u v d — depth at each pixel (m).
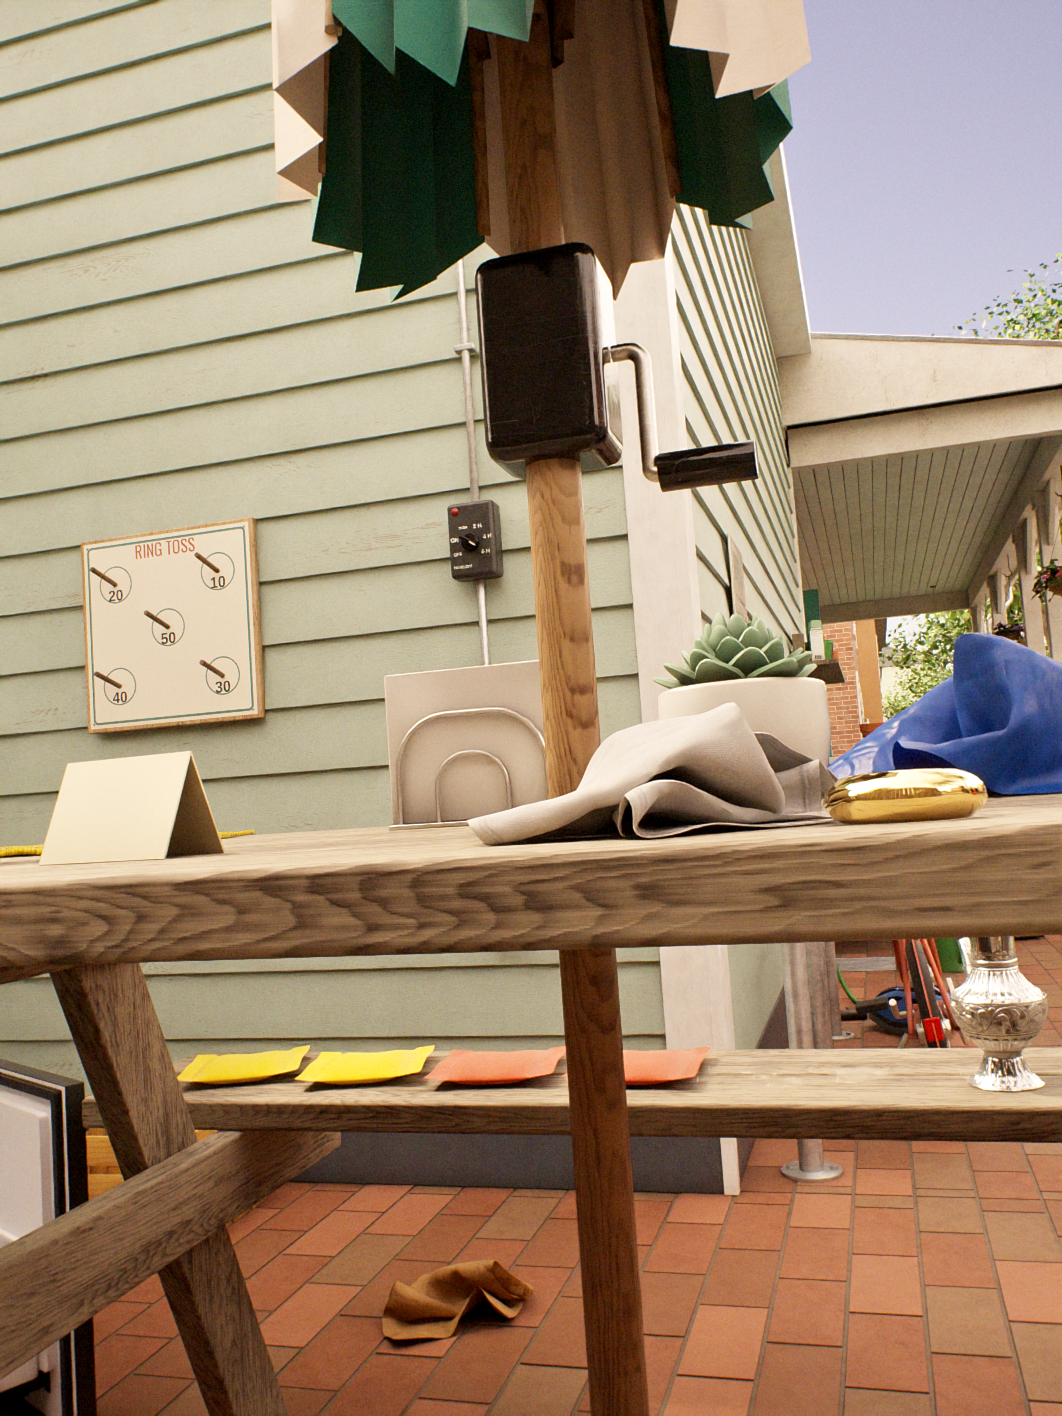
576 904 0.402
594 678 0.771
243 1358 1.372
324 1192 2.372
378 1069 1.384
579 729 0.758
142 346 2.675
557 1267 1.918
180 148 2.677
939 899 0.369
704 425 2.891
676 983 2.244
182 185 2.677
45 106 2.798
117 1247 1.118
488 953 2.365
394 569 2.480
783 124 0.792
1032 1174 2.203
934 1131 1.135
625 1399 0.727
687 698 0.549
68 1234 1.055
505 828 0.469
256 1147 1.371
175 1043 2.568
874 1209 2.075
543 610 0.769
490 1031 2.353
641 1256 1.936
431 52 0.652
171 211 2.675
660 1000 2.266
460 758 0.947
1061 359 6.057
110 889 0.455
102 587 2.642
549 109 0.795
